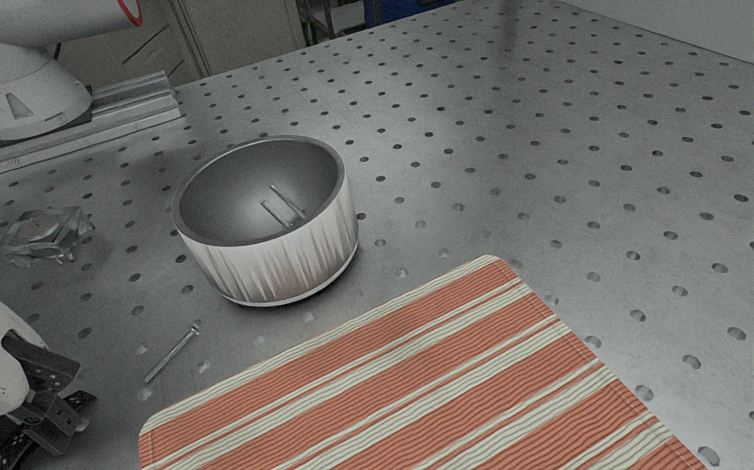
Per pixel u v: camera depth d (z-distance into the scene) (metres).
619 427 0.311
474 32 0.842
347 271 0.446
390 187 0.534
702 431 0.306
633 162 0.518
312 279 0.400
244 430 0.339
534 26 0.833
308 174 0.475
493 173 0.532
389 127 0.631
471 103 0.654
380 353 0.373
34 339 0.300
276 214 0.426
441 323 0.388
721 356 0.342
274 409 0.348
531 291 0.401
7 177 0.649
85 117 0.660
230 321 0.417
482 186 0.517
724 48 0.669
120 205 0.569
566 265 0.421
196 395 0.364
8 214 0.582
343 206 0.399
